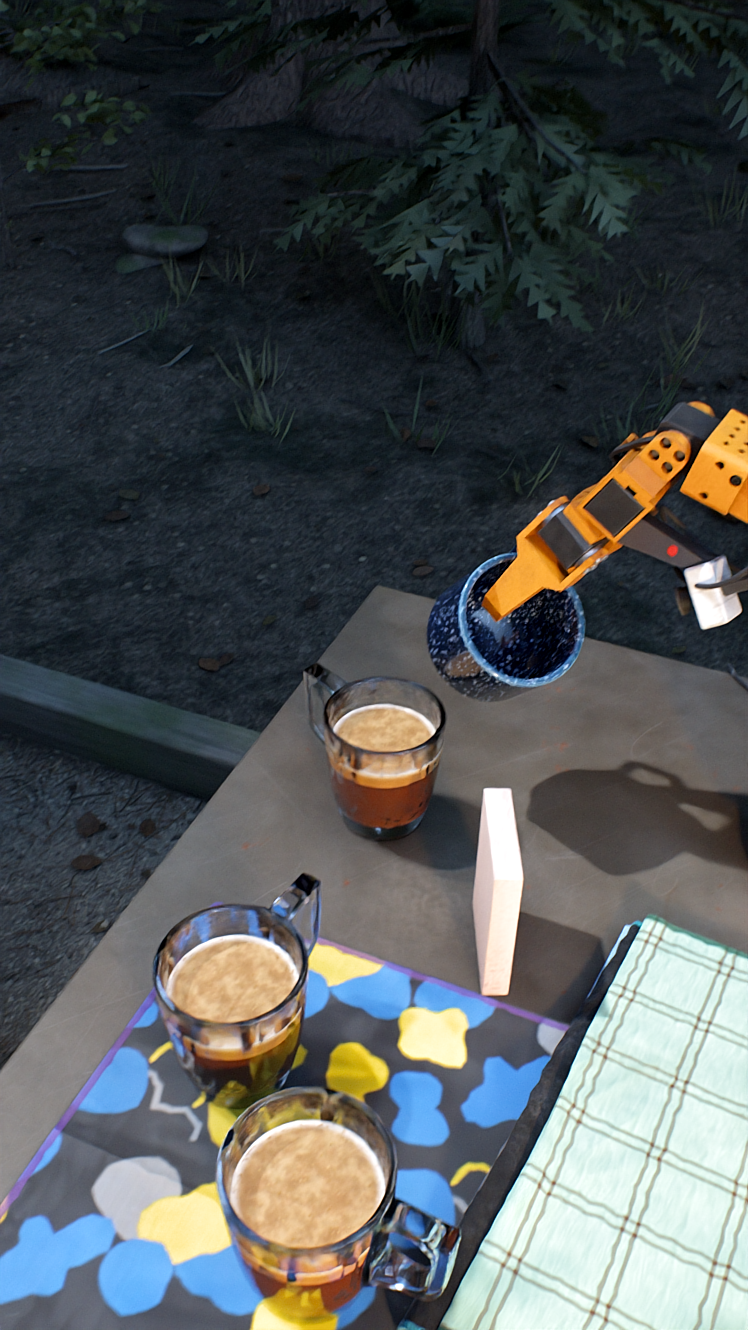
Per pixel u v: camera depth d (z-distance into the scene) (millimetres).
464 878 782
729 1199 600
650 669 961
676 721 910
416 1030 688
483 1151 630
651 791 849
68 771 2250
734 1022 684
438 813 829
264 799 838
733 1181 607
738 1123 633
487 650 808
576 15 3011
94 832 2118
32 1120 641
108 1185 612
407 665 961
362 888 774
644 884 780
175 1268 580
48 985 1864
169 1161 623
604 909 762
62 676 2296
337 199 3382
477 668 734
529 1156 615
